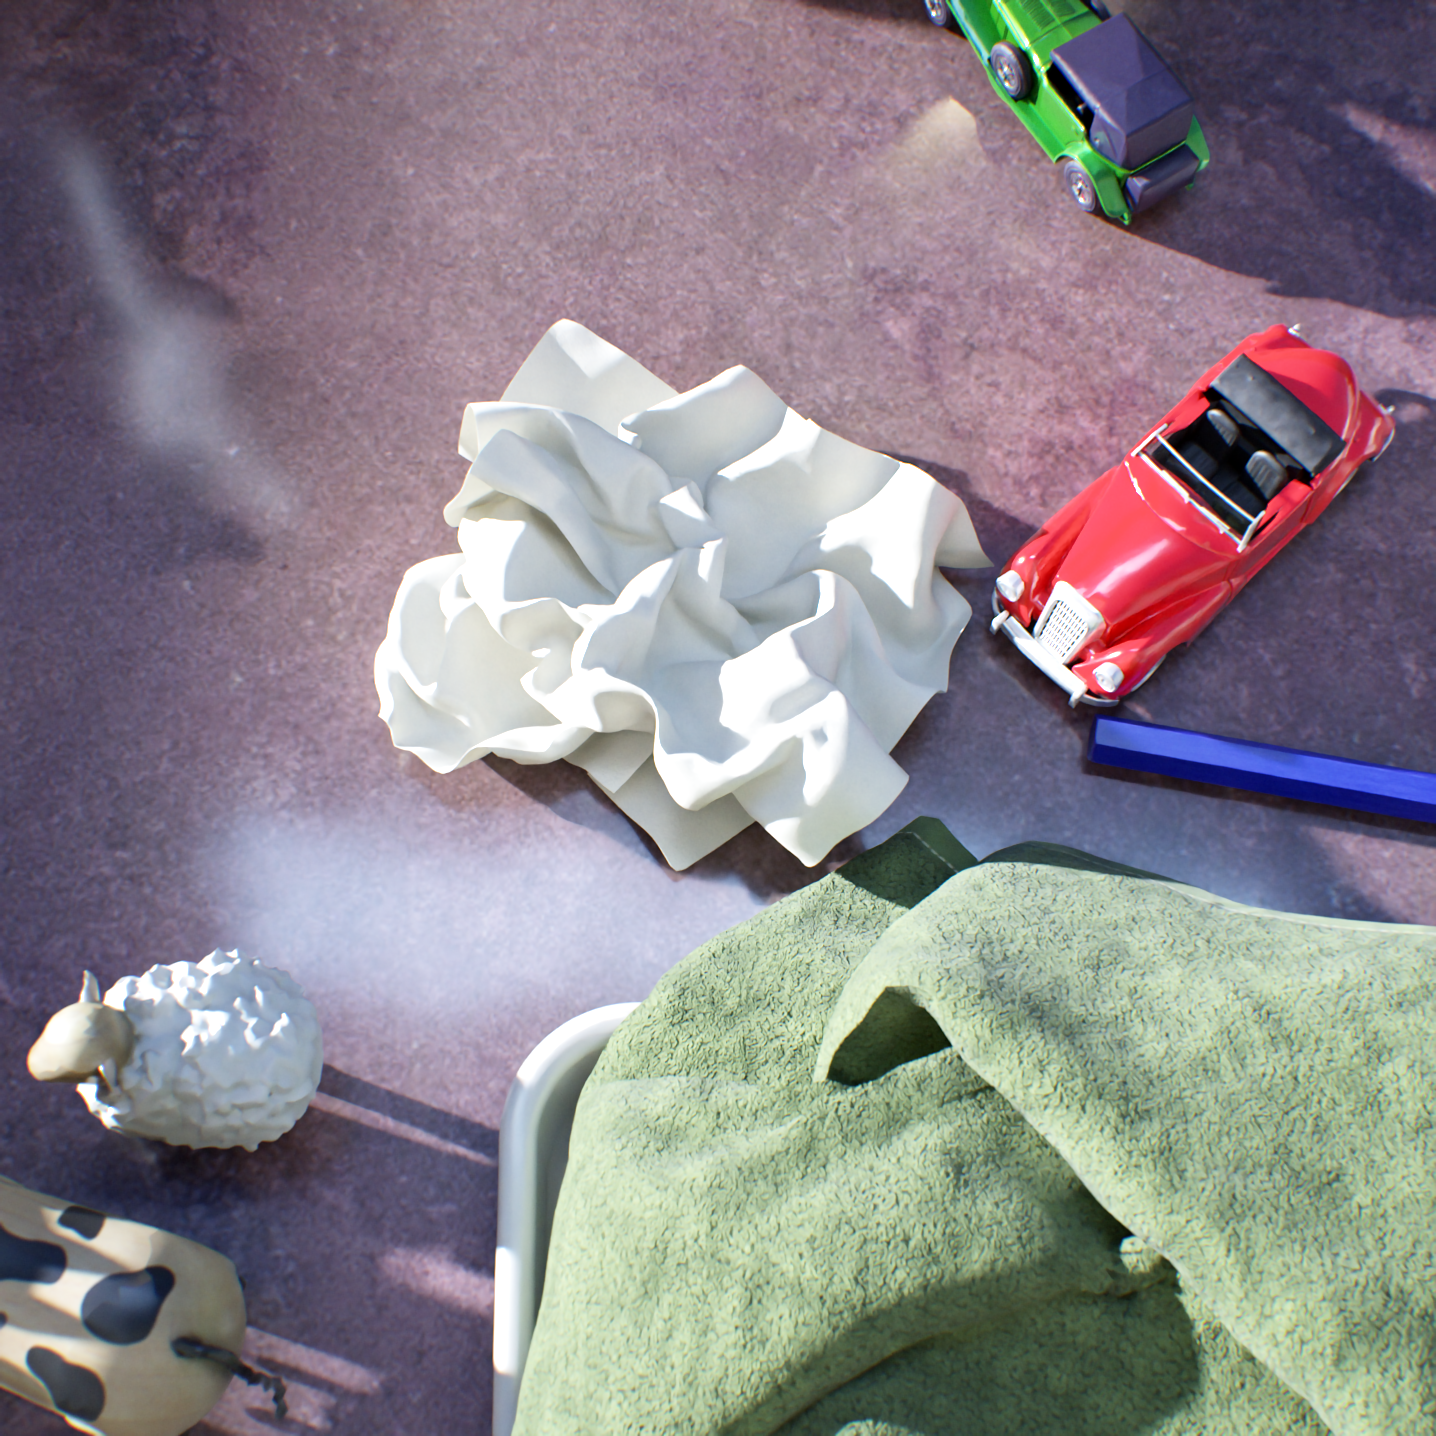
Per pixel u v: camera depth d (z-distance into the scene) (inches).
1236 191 27.02
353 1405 21.85
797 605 24.20
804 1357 18.56
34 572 24.72
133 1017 21.20
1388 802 23.99
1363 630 25.10
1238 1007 20.36
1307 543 25.44
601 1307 19.33
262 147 26.70
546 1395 19.38
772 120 27.11
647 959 23.49
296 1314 22.12
